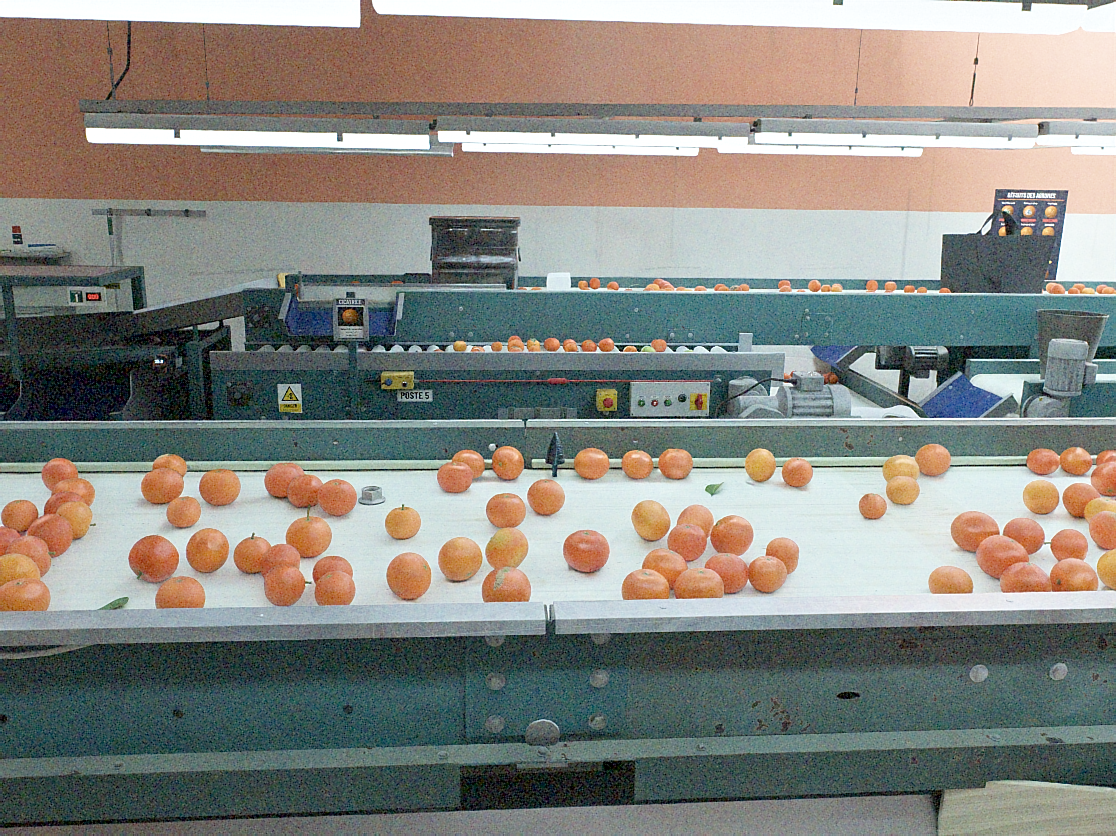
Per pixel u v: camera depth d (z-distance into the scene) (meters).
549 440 1.693
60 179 5.987
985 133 3.733
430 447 1.679
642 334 4.045
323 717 1.071
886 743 1.110
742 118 6.225
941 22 1.608
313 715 1.070
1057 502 1.481
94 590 1.170
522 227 6.284
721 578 1.174
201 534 1.217
